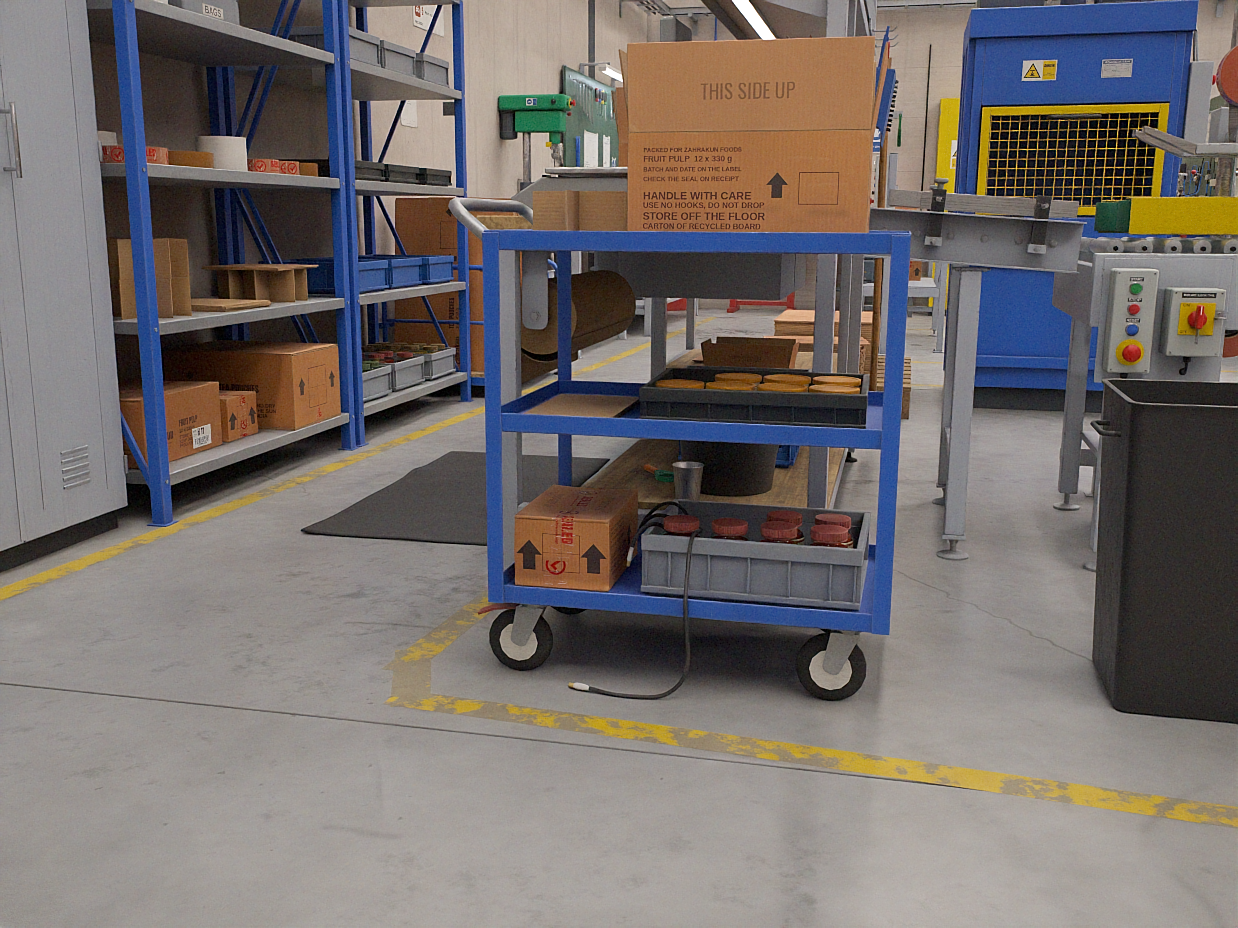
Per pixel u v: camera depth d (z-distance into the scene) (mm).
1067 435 3521
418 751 1923
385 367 4778
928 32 10761
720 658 2337
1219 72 2969
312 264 4501
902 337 1926
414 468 4102
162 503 3306
